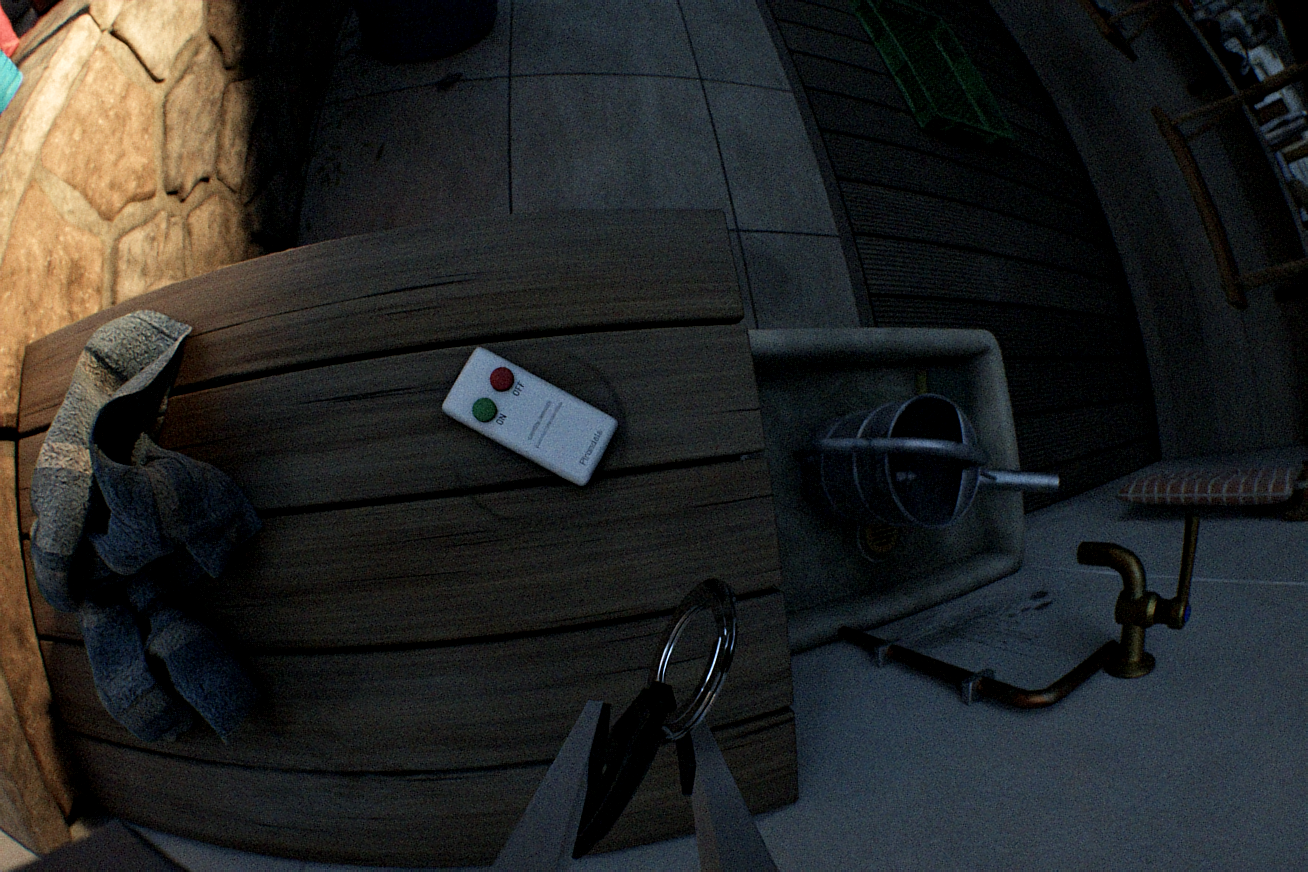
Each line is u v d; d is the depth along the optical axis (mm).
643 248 290
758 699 283
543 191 914
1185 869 81
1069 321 1257
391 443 251
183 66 322
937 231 1138
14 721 96
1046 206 1307
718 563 284
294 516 234
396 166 850
